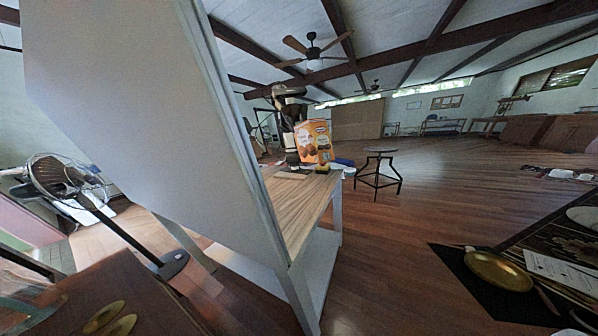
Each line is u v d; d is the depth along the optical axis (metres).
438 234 1.083
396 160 3.026
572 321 0.591
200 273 0.958
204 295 0.824
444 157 2.915
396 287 0.773
